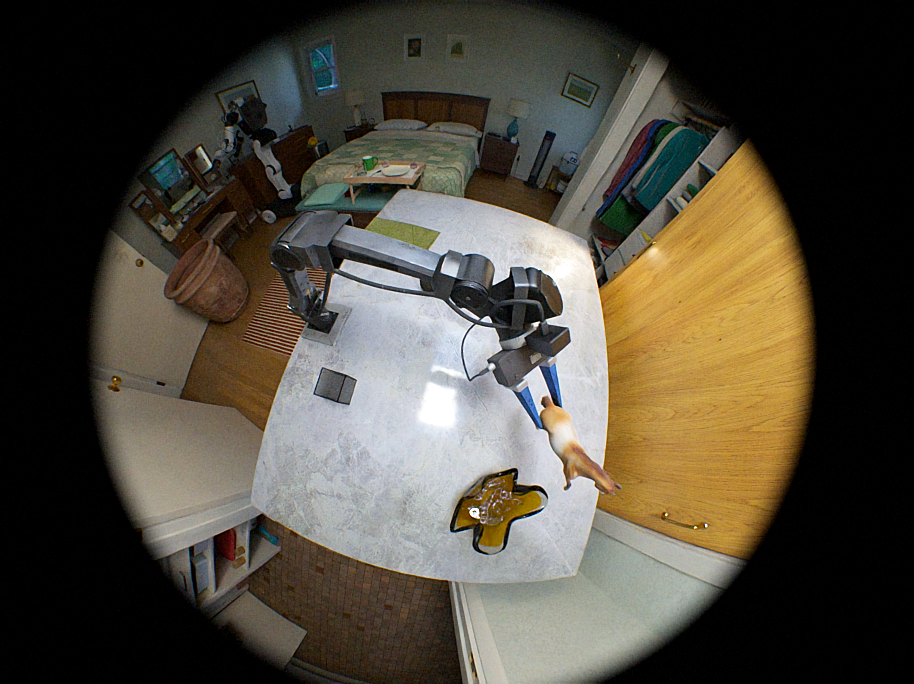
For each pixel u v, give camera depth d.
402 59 0.990
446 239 0.753
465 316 0.256
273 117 1.101
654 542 0.253
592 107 1.153
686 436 0.324
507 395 0.557
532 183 2.360
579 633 0.161
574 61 0.695
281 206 1.597
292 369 0.512
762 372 0.141
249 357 1.153
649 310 0.560
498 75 1.132
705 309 0.323
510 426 0.526
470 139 1.674
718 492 0.170
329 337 0.547
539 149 1.868
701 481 0.228
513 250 0.773
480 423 0.522
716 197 0.213
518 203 2.160
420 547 0.384
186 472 0.278
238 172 1.095
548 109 1.400
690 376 0.359
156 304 0.592
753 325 0.171
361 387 0.522
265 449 0.415
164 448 0.258
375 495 0.425
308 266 0.227
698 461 0.260
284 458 0.419
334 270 0.233
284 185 1.465
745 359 0.191
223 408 0.860
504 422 0.529
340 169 1.198
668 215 0.710
